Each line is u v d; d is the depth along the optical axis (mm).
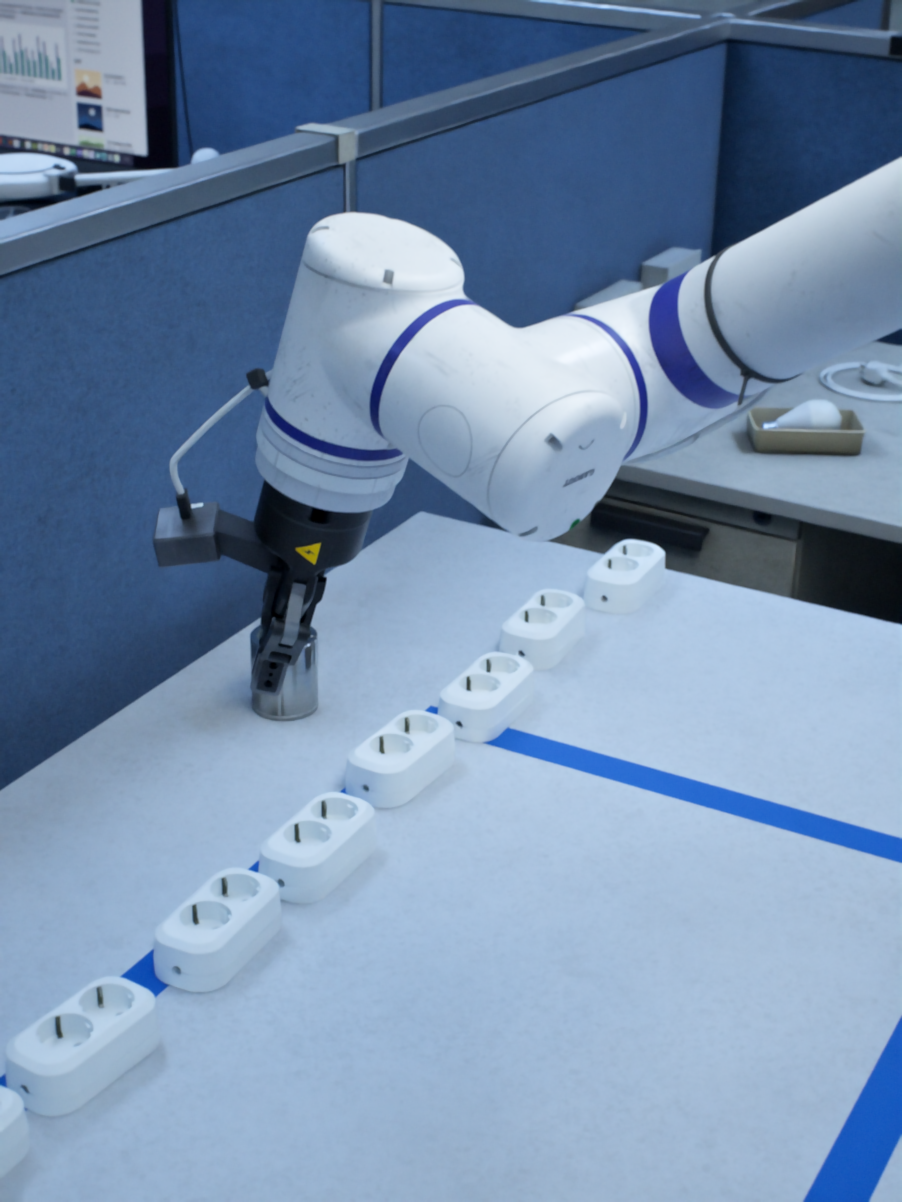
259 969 1442
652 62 2680
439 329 1112
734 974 1449
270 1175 1239
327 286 1131
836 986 1438
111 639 1889
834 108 2865
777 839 1625
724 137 2973
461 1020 1392
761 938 1493
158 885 1541
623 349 1144
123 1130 1274
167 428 1888
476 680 1808
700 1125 1293
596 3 3005
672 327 1133
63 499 1772
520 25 3079
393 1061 1347
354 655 1921
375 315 1127
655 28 2961
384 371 1118
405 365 1110
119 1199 1215
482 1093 1318
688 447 2494
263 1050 1355
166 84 3211
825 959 1469
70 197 3618
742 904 1535
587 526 2549
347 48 3260
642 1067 1347
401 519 2355
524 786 1696
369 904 1524
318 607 2020
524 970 1449
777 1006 1414
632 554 2102
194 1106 1298
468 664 1908
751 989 1433
